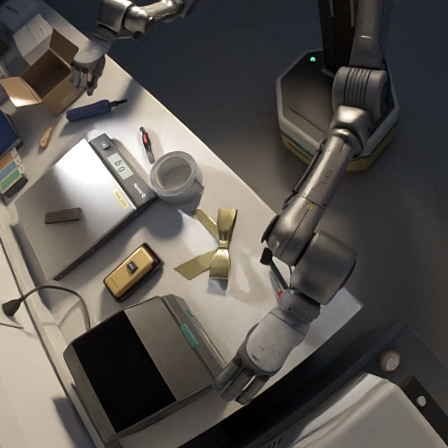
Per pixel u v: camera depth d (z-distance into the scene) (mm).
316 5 1972
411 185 1287
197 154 857
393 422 299
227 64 2081
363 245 1294
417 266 1135
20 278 846
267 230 507
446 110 1321
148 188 851
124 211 819
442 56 1429
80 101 1142
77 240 840
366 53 581
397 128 1425
